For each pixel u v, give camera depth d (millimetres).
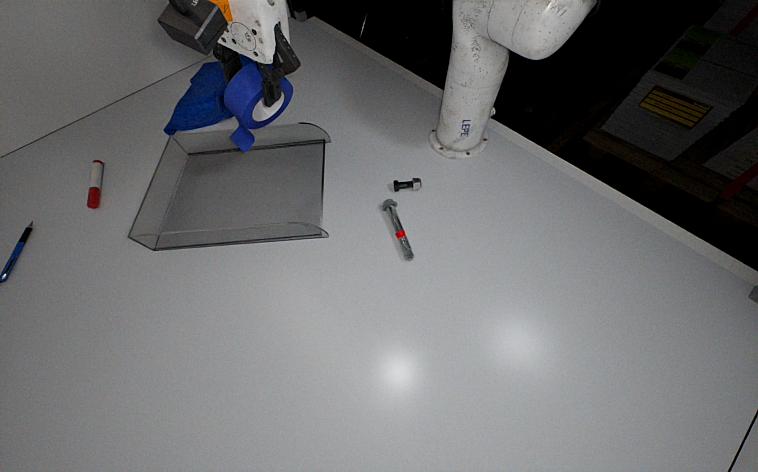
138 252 535
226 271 503
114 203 599
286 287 480
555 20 316
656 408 363
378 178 579
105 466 377
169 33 270
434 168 581
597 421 361
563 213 509
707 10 2083
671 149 1259
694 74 1115
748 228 1256
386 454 361
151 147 676
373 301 457
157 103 759
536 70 1895
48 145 708
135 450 383
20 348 463
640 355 393
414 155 602
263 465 365
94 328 470
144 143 685
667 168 1277
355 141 635
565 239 484
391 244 504
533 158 574
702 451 340
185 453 377
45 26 615
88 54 684
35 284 518
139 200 598
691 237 473
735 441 342
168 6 260
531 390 383
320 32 874
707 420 354
